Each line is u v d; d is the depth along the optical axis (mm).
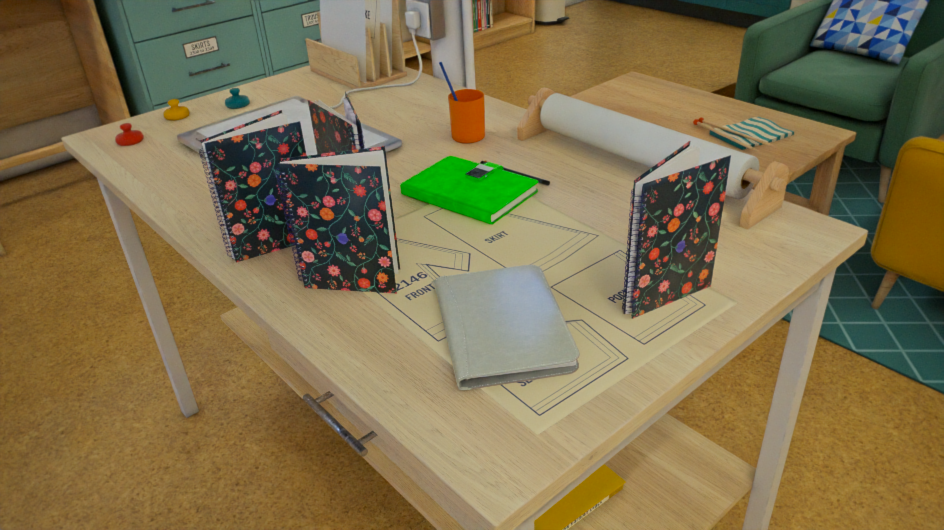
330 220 1103
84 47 3553
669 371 980
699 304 1097
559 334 1017
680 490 1569
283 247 1285
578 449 876
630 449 1669
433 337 1064
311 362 1034
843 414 2117
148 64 3338
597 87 3151
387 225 1090
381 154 1081
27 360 2503
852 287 2607
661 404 956
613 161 1507
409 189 1406
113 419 2246
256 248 1262
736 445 2041
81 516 1950
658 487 1578
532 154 1553
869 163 3381
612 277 1166
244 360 2447
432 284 1174
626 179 1439
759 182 1258
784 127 2720
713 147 1316
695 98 2995
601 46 4993
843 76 3084
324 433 2155
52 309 2745
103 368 2448
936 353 2303
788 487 1916
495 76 4605
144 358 2481
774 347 2371
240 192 1201
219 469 2061
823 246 1210
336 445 2114
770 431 1481
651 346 1024
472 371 963
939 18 3203
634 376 976
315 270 1160
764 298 1102
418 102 1832
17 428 2234
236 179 1188
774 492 1570
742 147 2575
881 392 2182
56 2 3535
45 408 2302
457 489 836
